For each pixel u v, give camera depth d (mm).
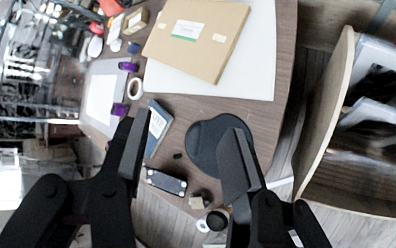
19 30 2339
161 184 534
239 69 469
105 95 856
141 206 1951
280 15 413
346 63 271
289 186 1112
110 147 56
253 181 61
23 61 2773
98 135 892
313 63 1075
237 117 468
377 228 578
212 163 496
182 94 577
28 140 2905
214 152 495
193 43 527
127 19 765
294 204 55
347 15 471
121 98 762
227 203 69
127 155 52
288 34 402
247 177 62
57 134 2385
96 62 979
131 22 744
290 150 1142
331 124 348
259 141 434
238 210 62
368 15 377
